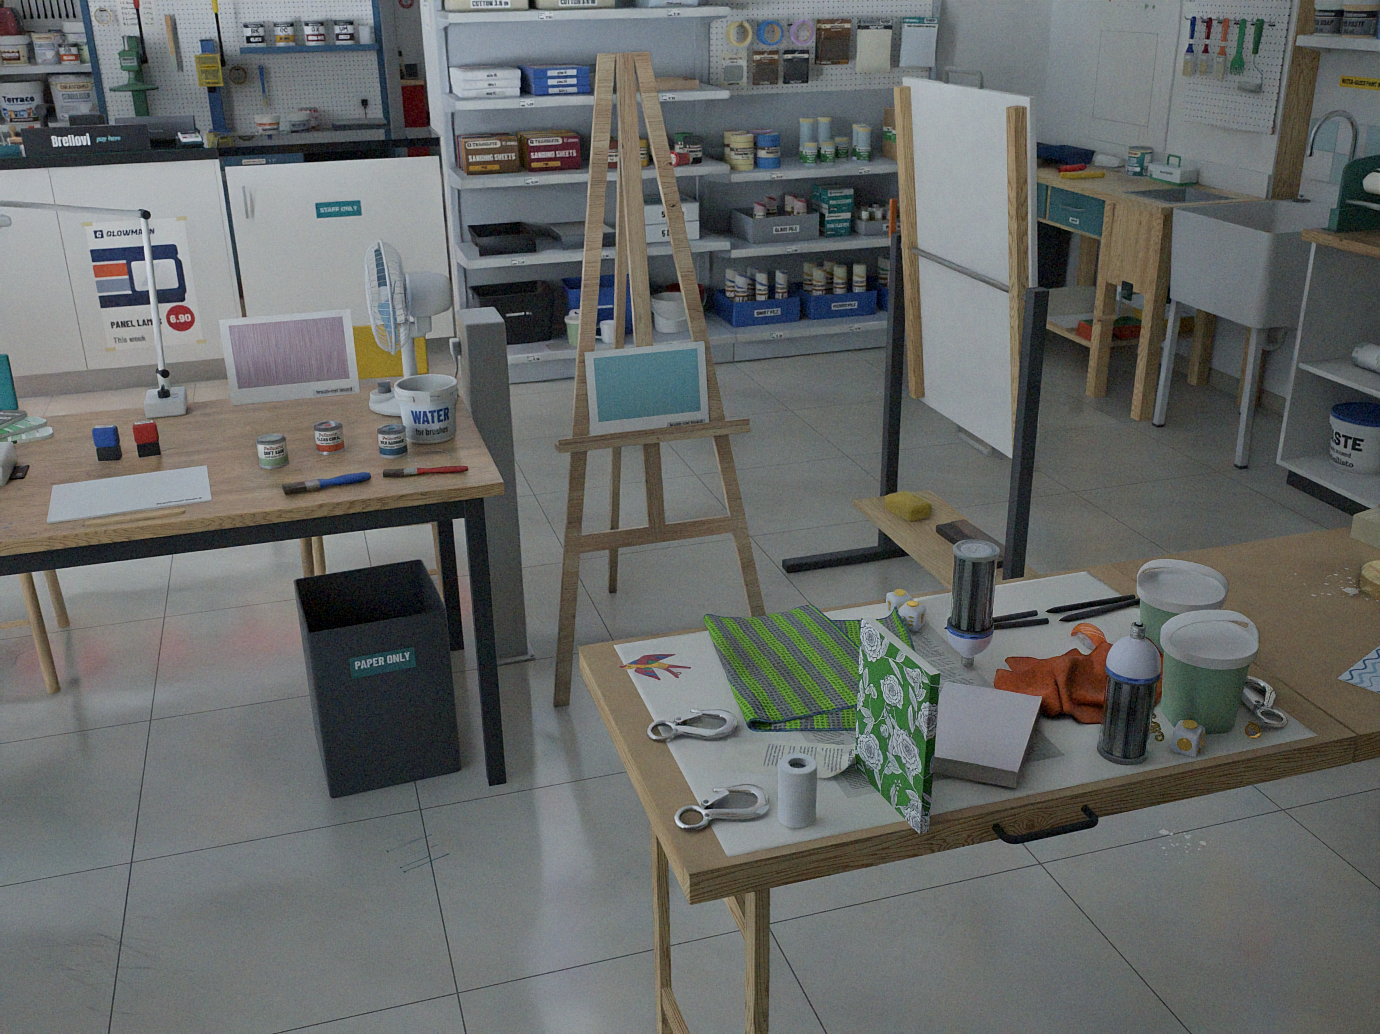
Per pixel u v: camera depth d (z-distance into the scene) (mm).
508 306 5950
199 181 5754
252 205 5872
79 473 2803
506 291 6166
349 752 2960
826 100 6384
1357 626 1981
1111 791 1610
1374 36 4704
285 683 3478
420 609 3222
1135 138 5874
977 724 1689
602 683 1854
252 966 2490
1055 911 2604
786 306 6313
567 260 5859
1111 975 2438
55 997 2422
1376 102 4747
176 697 3419
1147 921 2574
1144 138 5813
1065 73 6567
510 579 3493
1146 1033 2305
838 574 4054
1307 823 2858
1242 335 5576
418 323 3136
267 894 2684
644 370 3216
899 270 3808
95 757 3162
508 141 5724
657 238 6034
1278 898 2631
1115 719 1642
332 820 2915
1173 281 5041
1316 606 2044
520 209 6138
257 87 7682
